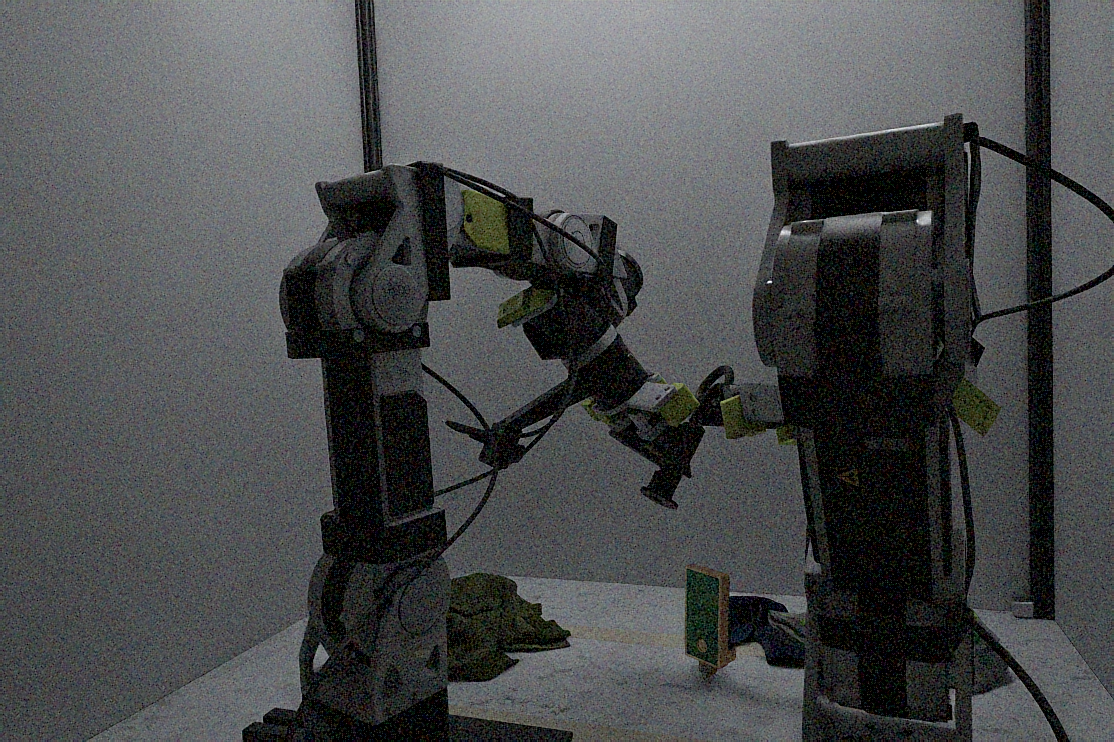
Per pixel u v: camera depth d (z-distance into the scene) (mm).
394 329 476
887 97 899
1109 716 653
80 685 683
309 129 1002
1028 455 876
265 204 920
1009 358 875
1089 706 671
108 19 724
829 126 922
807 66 926
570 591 1026
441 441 1127
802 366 300
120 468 726
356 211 531
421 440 504
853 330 279
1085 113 718
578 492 1061
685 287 993
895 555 367
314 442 997
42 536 653
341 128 1068
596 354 667
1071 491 788
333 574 492
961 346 288
